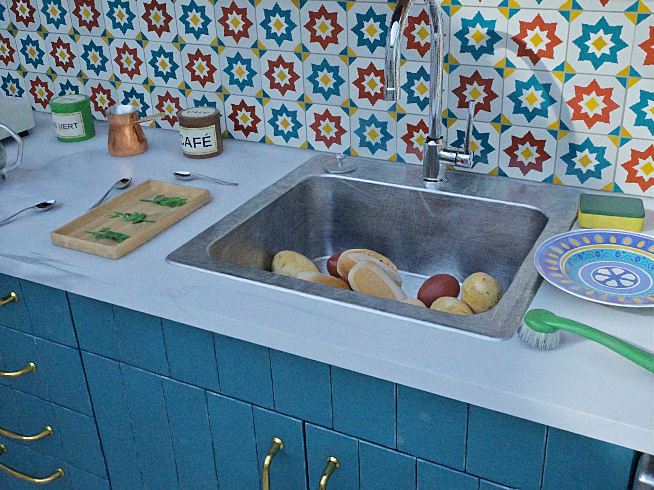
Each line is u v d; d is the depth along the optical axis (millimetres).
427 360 895
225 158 1548
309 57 1476
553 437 881
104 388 1276
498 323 955
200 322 1029
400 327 961
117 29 1676
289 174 1442
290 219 1403
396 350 916
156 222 1229
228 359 1095
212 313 1011
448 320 966
